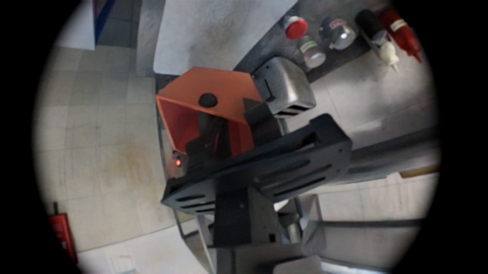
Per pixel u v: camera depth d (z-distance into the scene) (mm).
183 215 806
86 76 629
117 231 535
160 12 199
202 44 307
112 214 553
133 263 511
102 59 721
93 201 510
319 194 600
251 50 389
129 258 511
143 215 659
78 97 578
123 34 746
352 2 224
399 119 323
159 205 739
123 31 724
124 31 728
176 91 164
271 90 443
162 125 818
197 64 376
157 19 211
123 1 530
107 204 554
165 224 717
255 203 71
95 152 592
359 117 445
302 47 365
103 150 626
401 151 244
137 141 777
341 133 57
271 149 77
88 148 570
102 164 602
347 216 481
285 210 769
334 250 361
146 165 771
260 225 65
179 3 187
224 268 51
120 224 560
